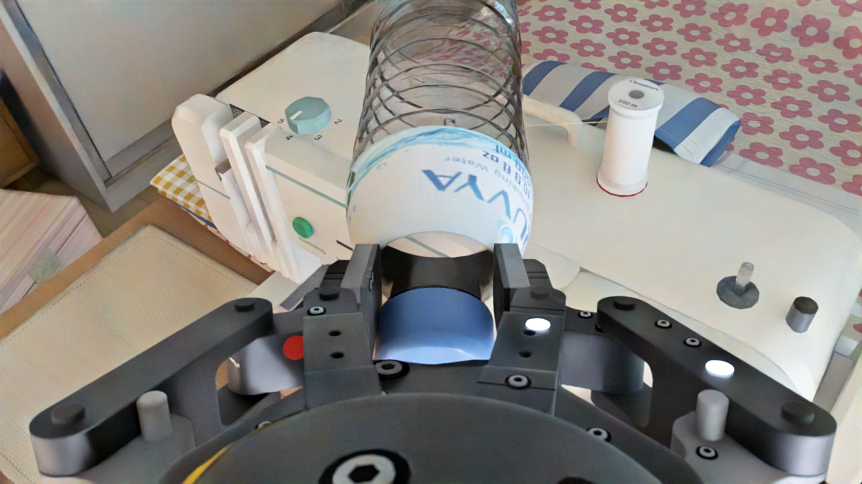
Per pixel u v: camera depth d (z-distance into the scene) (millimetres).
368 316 176
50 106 1639
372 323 185
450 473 63
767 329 296
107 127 1796
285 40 2175
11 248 1244
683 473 104
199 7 1875
